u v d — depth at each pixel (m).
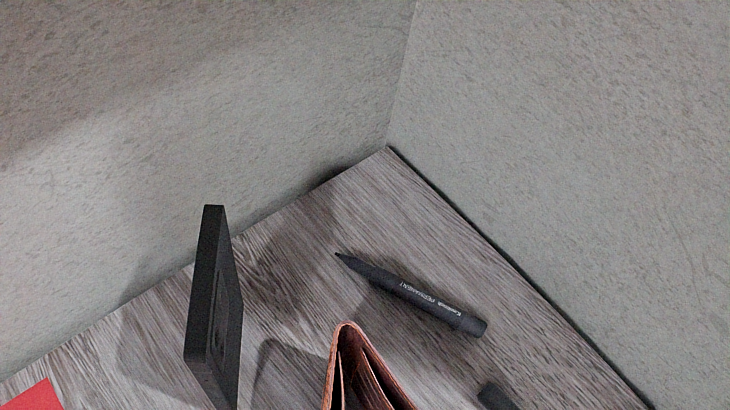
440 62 0.395
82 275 0.338
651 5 0.231
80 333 0.354
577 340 0.392
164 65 0.266
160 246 0.382
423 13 0.380
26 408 0.312
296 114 0.384
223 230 0.273
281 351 0.367
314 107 0.393
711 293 0.283
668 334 0.330
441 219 0.447
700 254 0.279
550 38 0.301
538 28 0.304
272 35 0.307
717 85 0.221
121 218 0.329
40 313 0.329
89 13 0.209
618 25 0.256
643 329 0.351
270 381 0.353
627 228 0.324
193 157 0.338
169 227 0.374
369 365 0.288
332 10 0.326
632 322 0.358
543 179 0.370
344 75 0.389
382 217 0.442
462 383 0.365
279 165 0.418
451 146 0.438
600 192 0.330
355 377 0.319
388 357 0.372
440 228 0.442
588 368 0.378
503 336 0.389
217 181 0.376
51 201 0.272
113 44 0.232
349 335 0.308
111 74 0.245
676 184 0.274
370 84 0.422
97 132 0.264
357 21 0.351
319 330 0.380
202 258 0.251
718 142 0.236
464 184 0.450
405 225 0.440
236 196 0.407
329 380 0.272
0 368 0.333
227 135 0.347
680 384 0.338
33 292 0.310
